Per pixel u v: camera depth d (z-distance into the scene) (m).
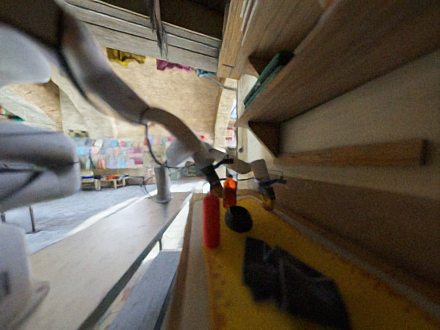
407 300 0.155
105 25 0.657
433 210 0.182
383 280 0.184
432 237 0.184
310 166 0.381
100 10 0.593
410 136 0.200
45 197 0.187
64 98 3.598
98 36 0.714
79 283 0.204
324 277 0.172
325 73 0.220
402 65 0.204
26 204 0.171
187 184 4.020
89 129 3.753
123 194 2.804
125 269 0.230
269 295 0.161
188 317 0.143
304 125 0.399
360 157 0.255
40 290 0.191
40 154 0.183
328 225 0.332
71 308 0.169
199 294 0.168
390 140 0.221
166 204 0.592
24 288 0.168
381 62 0.197
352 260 0.221
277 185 0.544
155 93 3.706
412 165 0.193
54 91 3.446
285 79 0.235
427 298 0.164
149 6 0.549
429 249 0.186
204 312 0.147
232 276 0.190
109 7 0.582
